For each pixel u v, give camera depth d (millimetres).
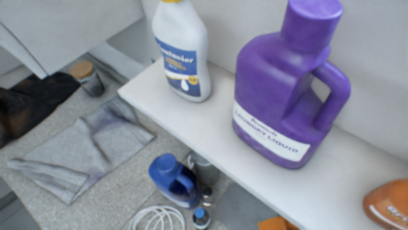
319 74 276
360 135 455
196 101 521
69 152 993
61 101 1162
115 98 1163
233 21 471
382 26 308
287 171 423
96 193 888
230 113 505
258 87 314
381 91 368
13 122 1099
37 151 999
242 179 417
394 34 306
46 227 823
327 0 241
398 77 338
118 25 613
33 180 913
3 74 1308
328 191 399
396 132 399
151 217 830
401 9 286
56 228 819
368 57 347
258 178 417
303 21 229
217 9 478
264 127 368
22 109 1145
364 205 373
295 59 263
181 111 514
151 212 840
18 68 1336
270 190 404
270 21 416
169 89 555
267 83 298
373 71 356
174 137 1022
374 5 299
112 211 847
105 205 861
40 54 496
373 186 400
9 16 428
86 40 563
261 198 408
